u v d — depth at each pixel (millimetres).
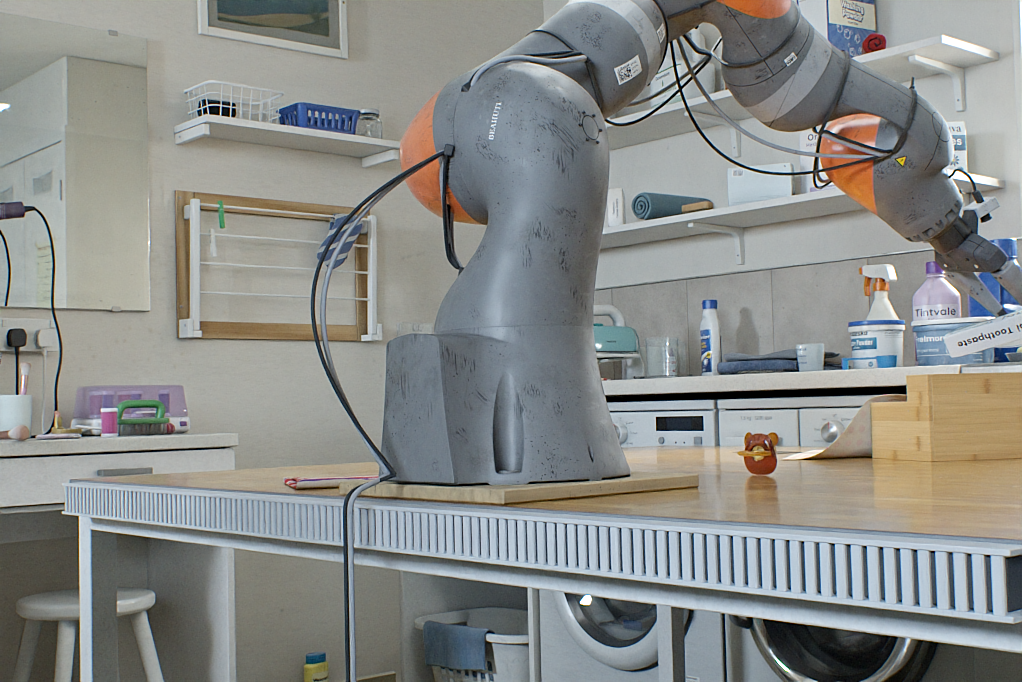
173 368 3303
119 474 2713
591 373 1350
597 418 1332
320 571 3558
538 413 1294
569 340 1331
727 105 3420
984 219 1833
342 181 3673
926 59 2988
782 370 2934
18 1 3090
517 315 1312
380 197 1312
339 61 3687
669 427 2965
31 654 2862
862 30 3203
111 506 1742
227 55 3452
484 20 4055
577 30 1463
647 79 1517
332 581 3582
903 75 3149
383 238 3756
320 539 1356
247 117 3482
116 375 3202
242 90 3476
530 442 1282
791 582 898
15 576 3015
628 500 1214
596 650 3074
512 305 1312
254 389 3453
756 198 3319
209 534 1616
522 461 1289
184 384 3320
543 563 1092
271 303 3501
